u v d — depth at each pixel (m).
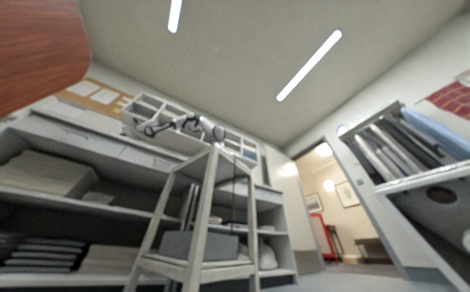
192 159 0.741
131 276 0.493
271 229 1.346
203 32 1.613
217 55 1.824
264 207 1.588
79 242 0.626
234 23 1.533
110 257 0.667
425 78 1.418
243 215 1.727
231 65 1.928
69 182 0.741
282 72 1.973
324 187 3.806
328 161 3.839
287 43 1.672
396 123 1.395
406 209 0.746
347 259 2.422
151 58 1.858
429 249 0.504
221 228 0.992
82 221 0.928
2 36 0.271
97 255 0.646
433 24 1.395
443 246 0.709
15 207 0.784
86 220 0.943
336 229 3.126
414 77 1.512
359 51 1.678
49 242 0.573
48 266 0.554
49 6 0.328
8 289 0.418
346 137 1.780
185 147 1.695
